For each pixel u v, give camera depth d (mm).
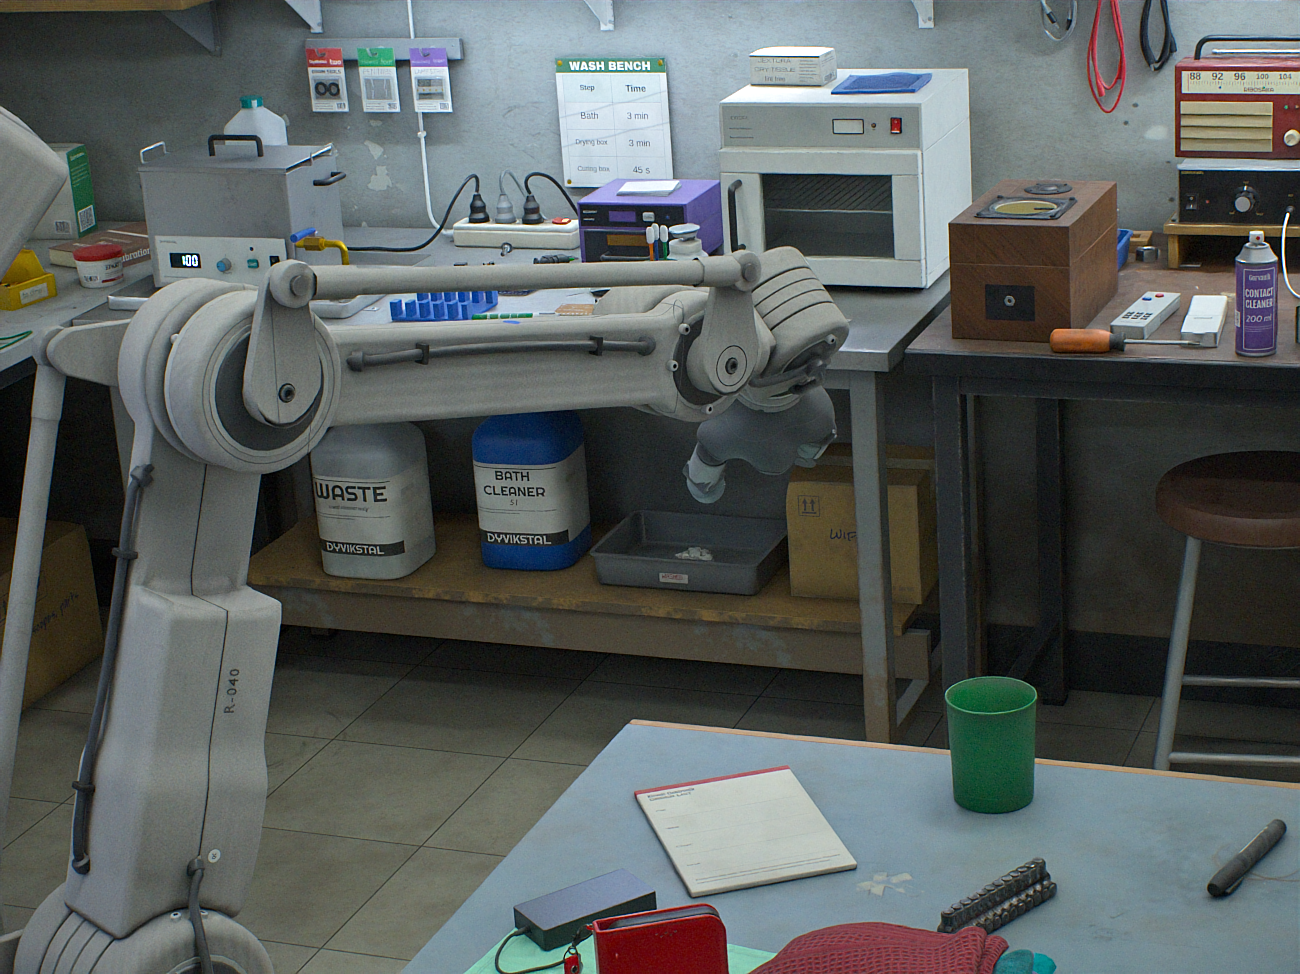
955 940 1989
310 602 4498
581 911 2159
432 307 4042
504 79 4442
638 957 1827
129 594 1481
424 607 4415
